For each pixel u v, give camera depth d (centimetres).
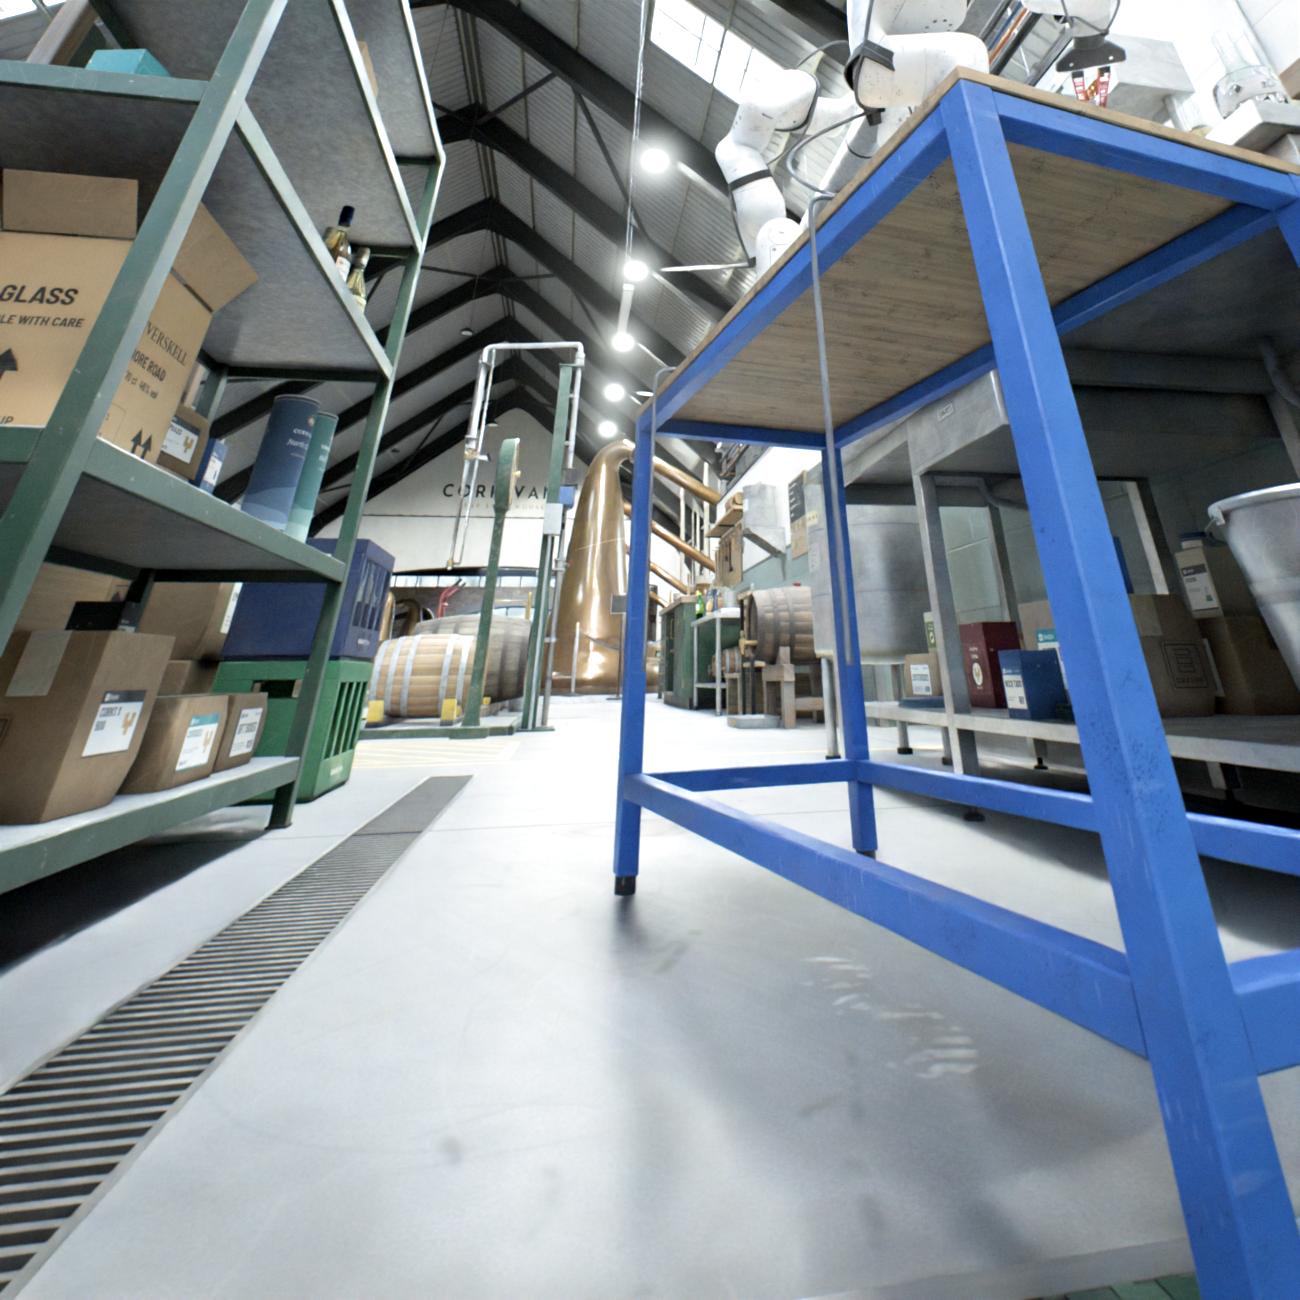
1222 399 156.1
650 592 2677.1
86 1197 43.4
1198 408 153.8
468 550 3001.0
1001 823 144.0
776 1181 43.7
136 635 101.5
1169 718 130.2
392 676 411.9
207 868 119.6
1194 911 33.0
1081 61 141.5
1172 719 127.6
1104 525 41.8
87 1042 62.8
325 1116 51.0
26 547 73.3
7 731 89.7
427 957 79.8
